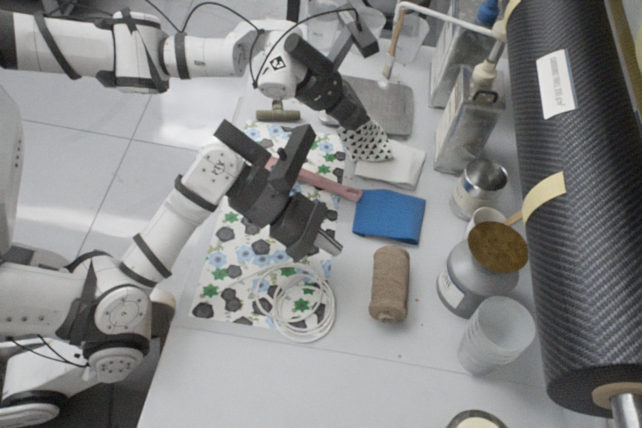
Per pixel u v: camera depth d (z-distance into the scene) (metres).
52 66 0.958
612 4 0.783
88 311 0.804
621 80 0.583
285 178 0.788
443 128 1.221
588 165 0.501
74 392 1.470
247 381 0.925
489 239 0.963
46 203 2.142
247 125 1.263
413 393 0.946
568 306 0.441
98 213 2.143
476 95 1.087
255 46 1.014
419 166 1.235
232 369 0.933
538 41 0.627
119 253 2.053
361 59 1.447
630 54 0.705
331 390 0.932
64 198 2.165
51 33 0.938
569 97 0.555
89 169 2.258
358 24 0.959
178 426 0.873
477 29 1.064
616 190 0.481
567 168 0.510
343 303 1.028
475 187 1.096
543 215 0.504
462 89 1.112
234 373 0.930
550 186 0.511
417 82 1.420
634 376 0.408
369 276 1.069
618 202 0.473
